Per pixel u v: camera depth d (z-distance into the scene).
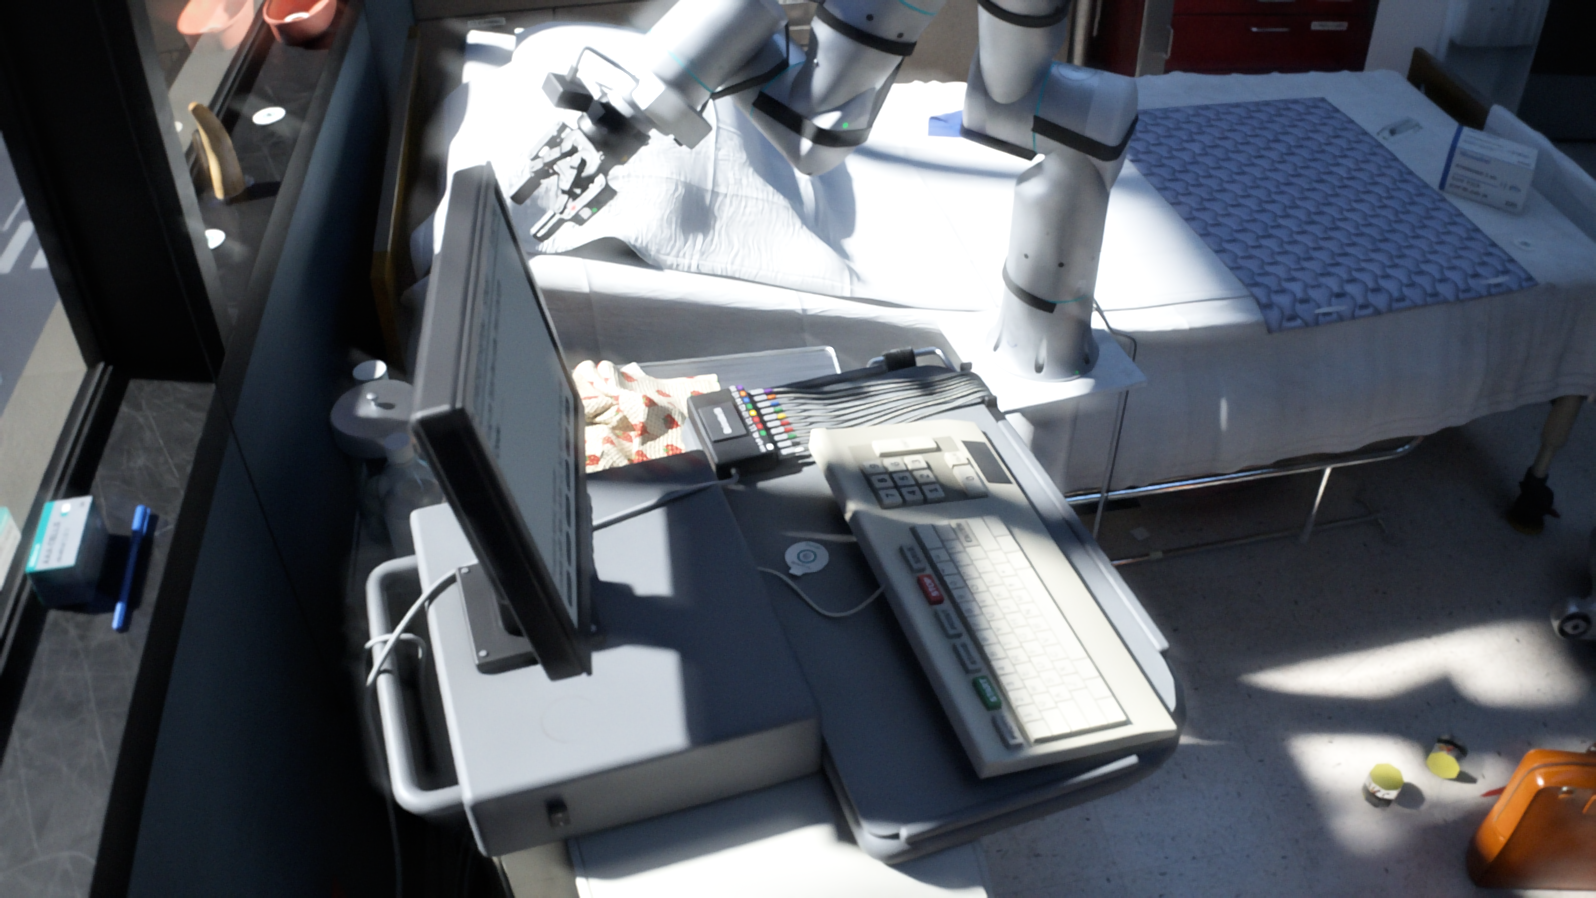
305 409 1.679
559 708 1.128
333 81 1.971
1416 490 2.791
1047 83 1.569
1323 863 2.073
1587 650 2.428
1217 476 2.281
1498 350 2.257
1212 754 2.250
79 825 0.887
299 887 1.375
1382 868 2.062
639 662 1.171
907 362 1.656
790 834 1.157
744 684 1.154
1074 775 1.147
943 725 1.198
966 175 2.400
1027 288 1.732
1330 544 2.658
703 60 1.379
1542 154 2.517
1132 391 2.124
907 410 1.544
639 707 1.132
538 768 1.078
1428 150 2.588
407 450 1.390
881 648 1.269
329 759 1.591
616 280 1.848
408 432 1.442
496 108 2.054
